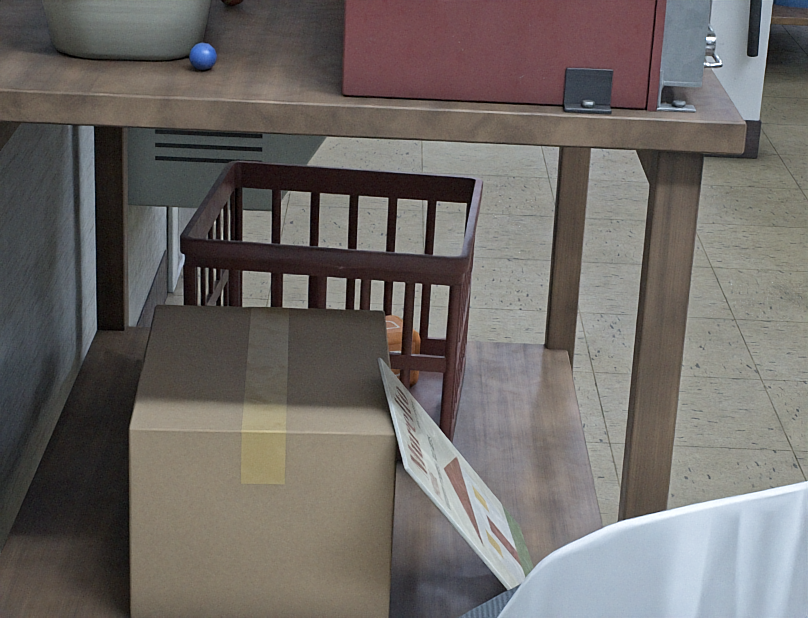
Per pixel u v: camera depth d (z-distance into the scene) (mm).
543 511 2182
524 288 3822
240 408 1877
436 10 1589
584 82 1610
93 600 1945
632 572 973
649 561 973
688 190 1644
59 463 2241
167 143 3006
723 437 3180
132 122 1601
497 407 2457
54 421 2483
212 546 1872
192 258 2211
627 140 1607
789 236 4221
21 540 2058
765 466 3080
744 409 3295
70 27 1682
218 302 2454
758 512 981
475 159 4682
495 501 2043
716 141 1607
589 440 3143
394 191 2499
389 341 2444
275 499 1857
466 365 2586
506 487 2237
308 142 3006
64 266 2508
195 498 1852
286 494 1856
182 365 1973
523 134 1605
